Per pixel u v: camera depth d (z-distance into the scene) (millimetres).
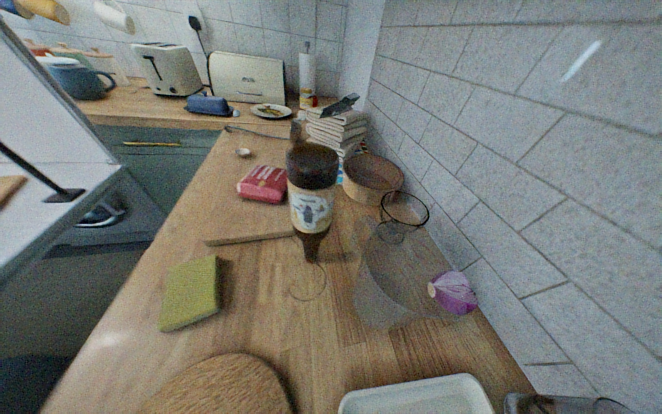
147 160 828
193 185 449
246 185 399
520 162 255
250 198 413
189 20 866
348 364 242
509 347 281
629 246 174
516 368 265
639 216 168
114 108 695
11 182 524
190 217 378
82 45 889
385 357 253
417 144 468
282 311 276
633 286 173
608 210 185
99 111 661
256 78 910
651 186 161
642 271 168
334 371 235
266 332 255
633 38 166
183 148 823
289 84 1186
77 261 890
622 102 173
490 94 289
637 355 173
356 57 886
